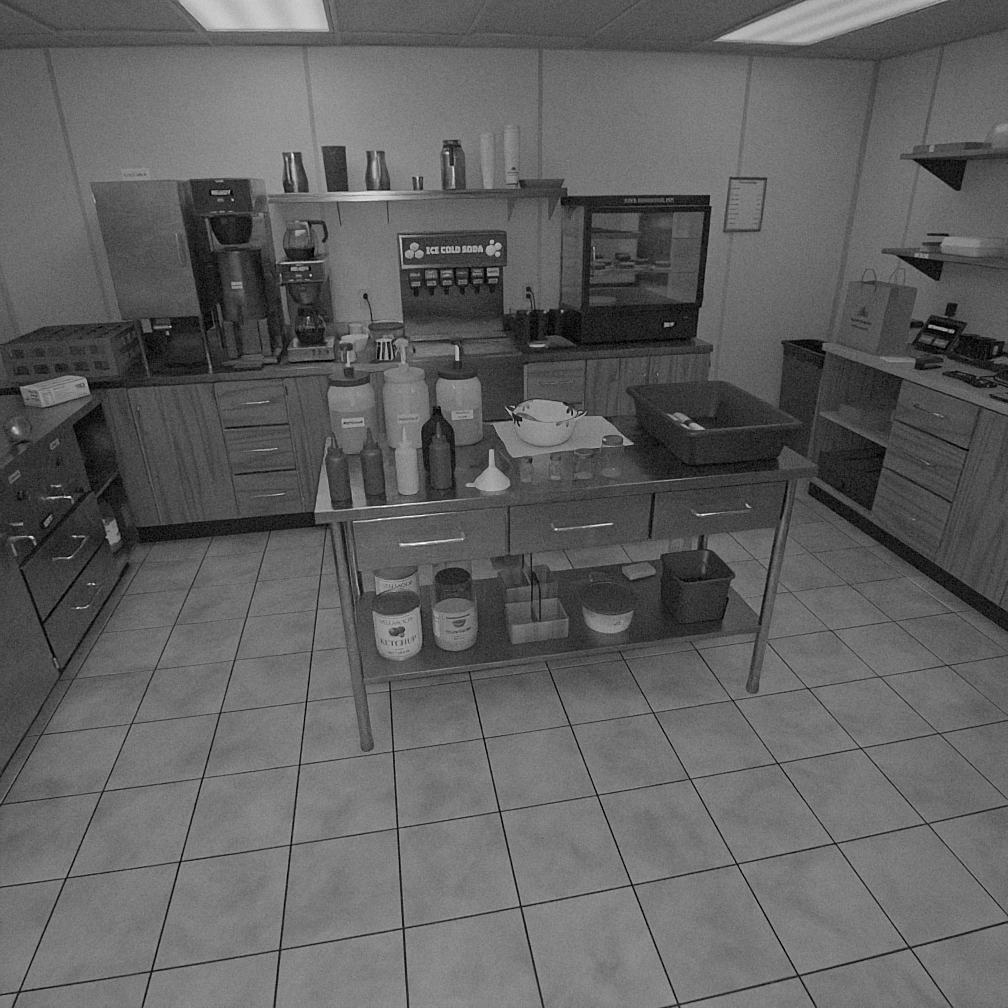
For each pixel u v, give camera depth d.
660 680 2.509
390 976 1.559
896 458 3.186
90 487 2.807
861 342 3.422
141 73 3.204
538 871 1.805
